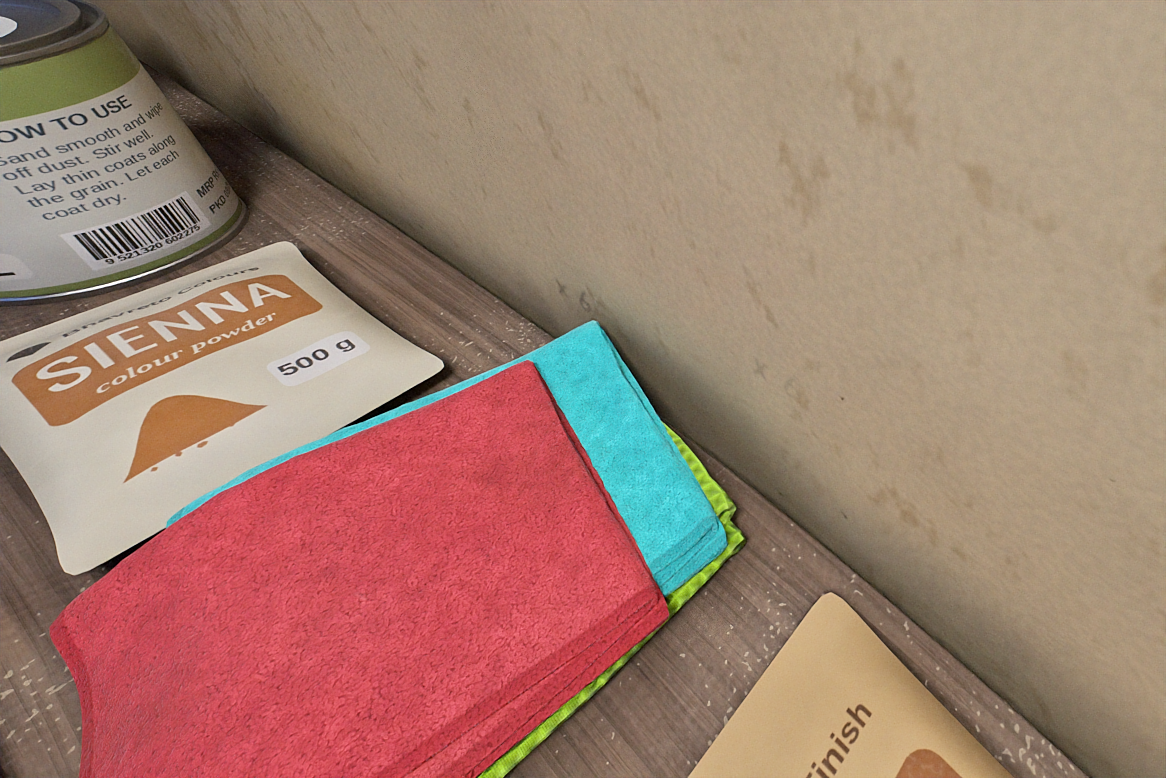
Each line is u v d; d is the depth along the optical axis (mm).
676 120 245
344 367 366
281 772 234
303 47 435
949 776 231
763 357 291
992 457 227
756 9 194
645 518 298
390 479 303
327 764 234
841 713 246
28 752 270
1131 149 146
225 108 619
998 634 277
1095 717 261
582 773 259
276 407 347
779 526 326
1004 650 280
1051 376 192
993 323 196
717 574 309
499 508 294
